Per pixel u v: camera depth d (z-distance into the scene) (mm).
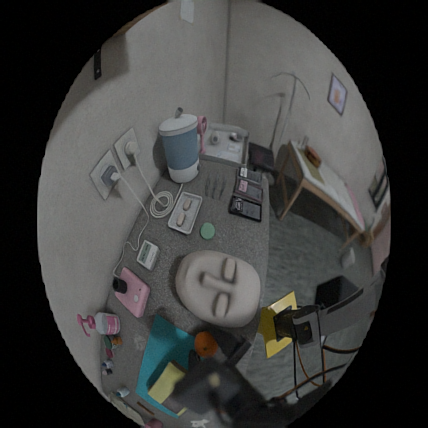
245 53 605
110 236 255
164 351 192
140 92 204
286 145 1289
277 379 469
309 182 793
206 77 551
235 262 224
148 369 150
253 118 1228
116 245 285
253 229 370
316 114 729
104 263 230
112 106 137
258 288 215
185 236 352
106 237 237
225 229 367
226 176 476
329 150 912
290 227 1286
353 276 788
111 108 137
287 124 1076
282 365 553
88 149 118
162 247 332
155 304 255
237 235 359
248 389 65
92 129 107
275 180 1674
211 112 880
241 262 233
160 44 130
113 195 246
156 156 410
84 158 113
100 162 166
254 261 322
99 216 203
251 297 195
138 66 132
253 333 228
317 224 1322
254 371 580
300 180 845
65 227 80
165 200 414
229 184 458
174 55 223
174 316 246
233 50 611
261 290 283
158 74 225
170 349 198
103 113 120
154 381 132
